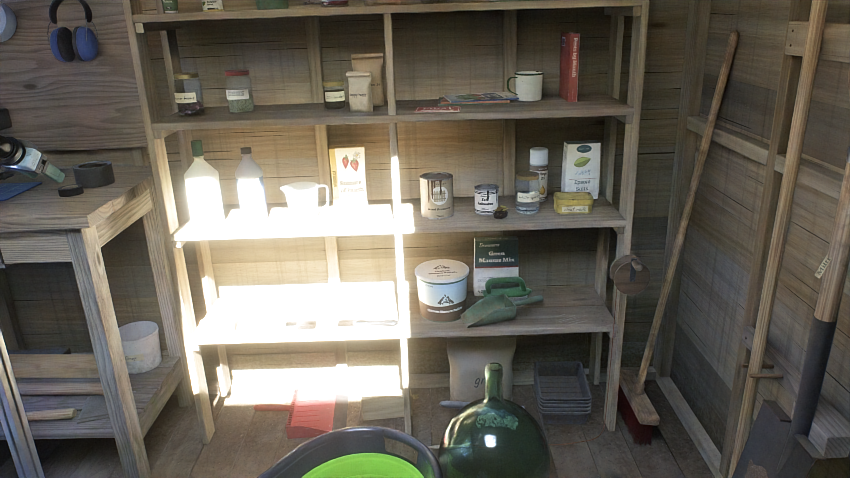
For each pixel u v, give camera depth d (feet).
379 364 7.680
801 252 4.740
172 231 6.013
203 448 6.704
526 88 6.083
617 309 6.327
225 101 6.601
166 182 5.909
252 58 6.454
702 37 6.188
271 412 7.280
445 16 6.336
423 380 7.618
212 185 6.041
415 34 6.392
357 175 6.507
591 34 6.408
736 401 5.579
